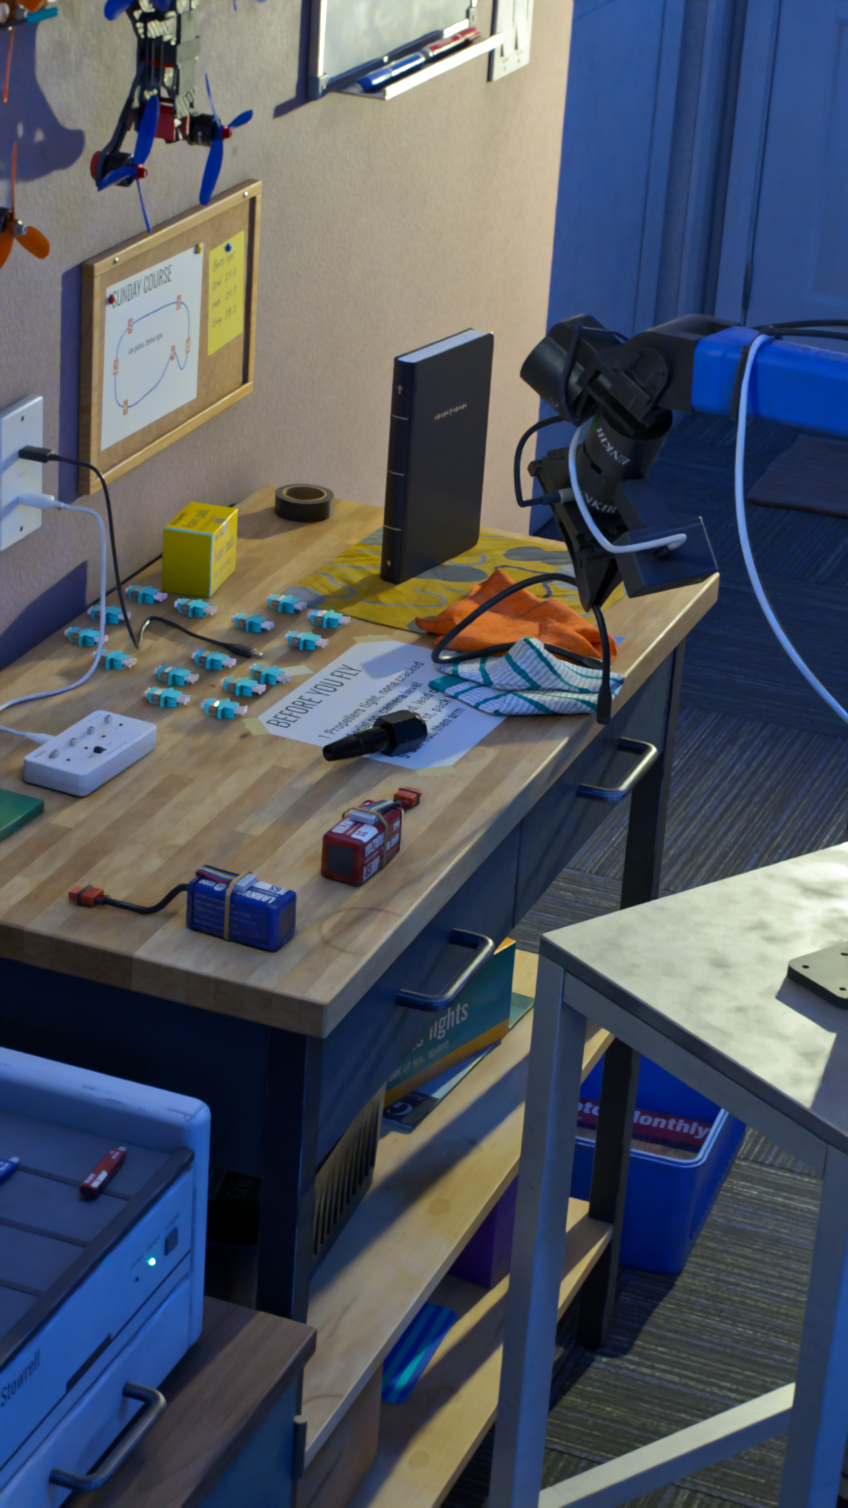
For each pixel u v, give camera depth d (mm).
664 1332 3257
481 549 2899
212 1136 2214
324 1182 2509
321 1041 2173
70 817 2337
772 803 4456
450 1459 2785
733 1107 2268
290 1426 2196
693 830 4359
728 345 2303
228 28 2763
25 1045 2245
